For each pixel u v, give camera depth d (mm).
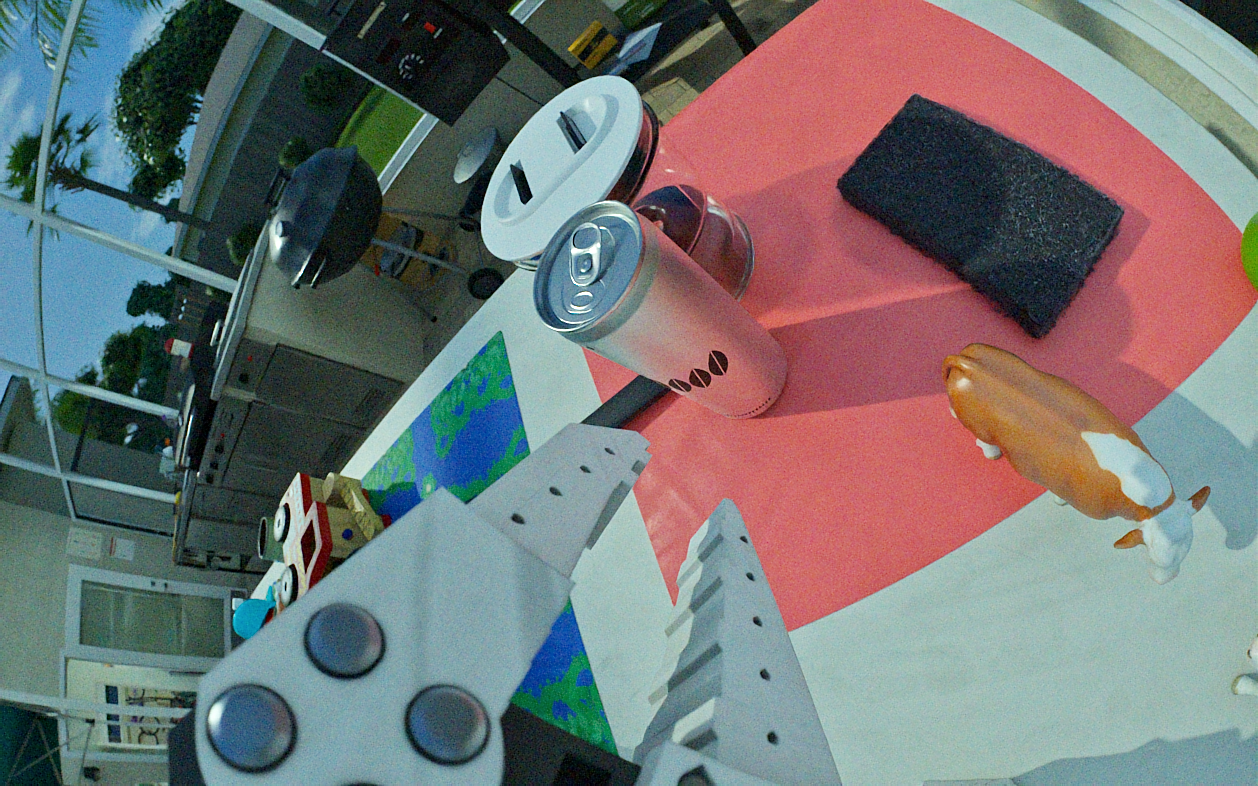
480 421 461
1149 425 133
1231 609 80
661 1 1298
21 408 2786
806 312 273
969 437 197
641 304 164
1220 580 89
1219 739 60
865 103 271
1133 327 144
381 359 1955
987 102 211
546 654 336
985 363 146
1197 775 61
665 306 172
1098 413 115
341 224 1396
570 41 1668
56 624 2247
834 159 281
